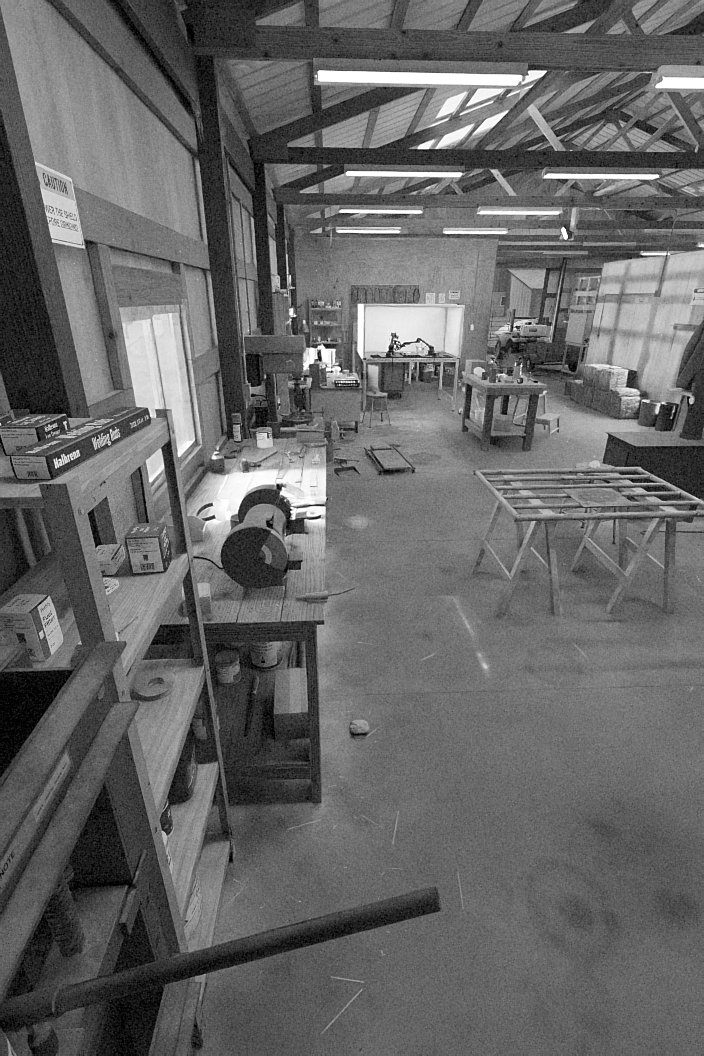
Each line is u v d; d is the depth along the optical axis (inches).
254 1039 54.16
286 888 67.81
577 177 207.10
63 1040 21.35
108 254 68.15
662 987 58.40
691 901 66.65
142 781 37.76
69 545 29.09
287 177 277.39
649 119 430.16
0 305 42.96
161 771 43.96
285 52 111.50
